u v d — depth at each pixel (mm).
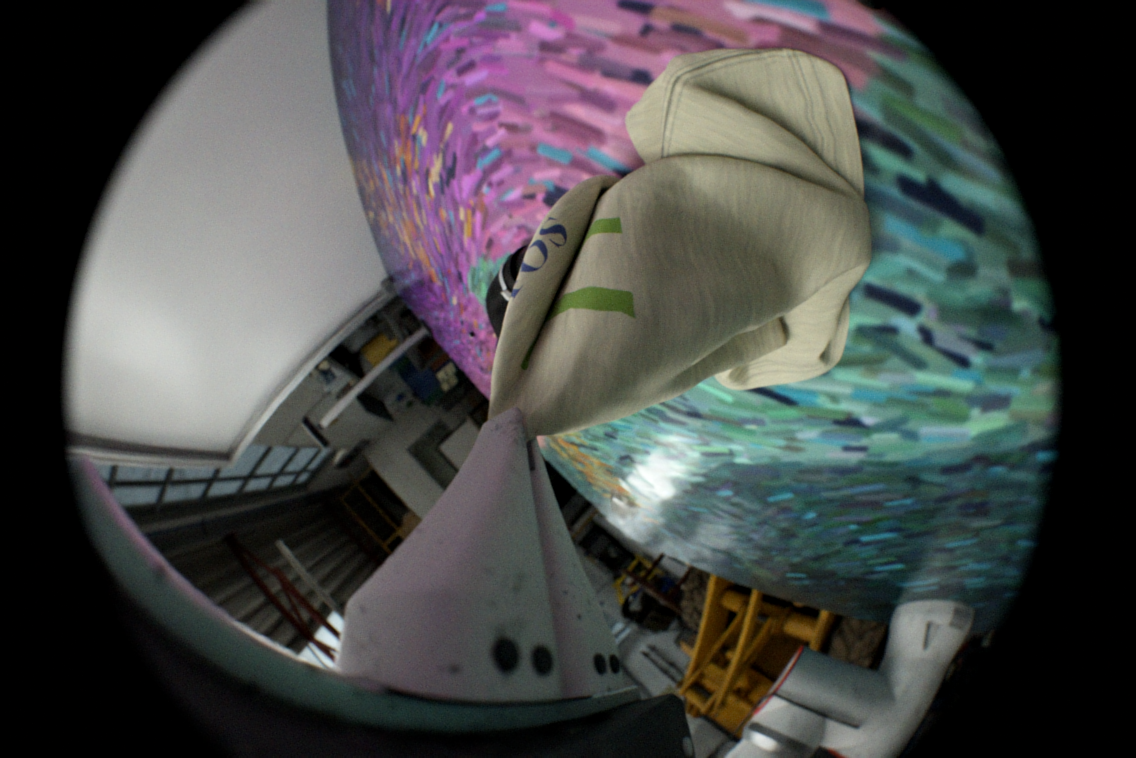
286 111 156
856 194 52
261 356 536
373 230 590
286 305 522
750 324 87
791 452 177
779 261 88
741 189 76
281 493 2580
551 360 93
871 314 80
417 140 214
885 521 118
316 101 189
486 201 231
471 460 73
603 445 470
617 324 81
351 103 211
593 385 81
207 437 424
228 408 485
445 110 160
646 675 6826
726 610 1561
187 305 212
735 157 74
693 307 79
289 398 1698
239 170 164
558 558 53
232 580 1248
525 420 85
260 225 296
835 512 166
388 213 428
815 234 68
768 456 201
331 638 2229
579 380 82
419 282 591
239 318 387
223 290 297
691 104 62
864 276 74
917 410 74
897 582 114
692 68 51
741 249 90
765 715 124
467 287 411
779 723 98
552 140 140
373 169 333
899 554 108
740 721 940
